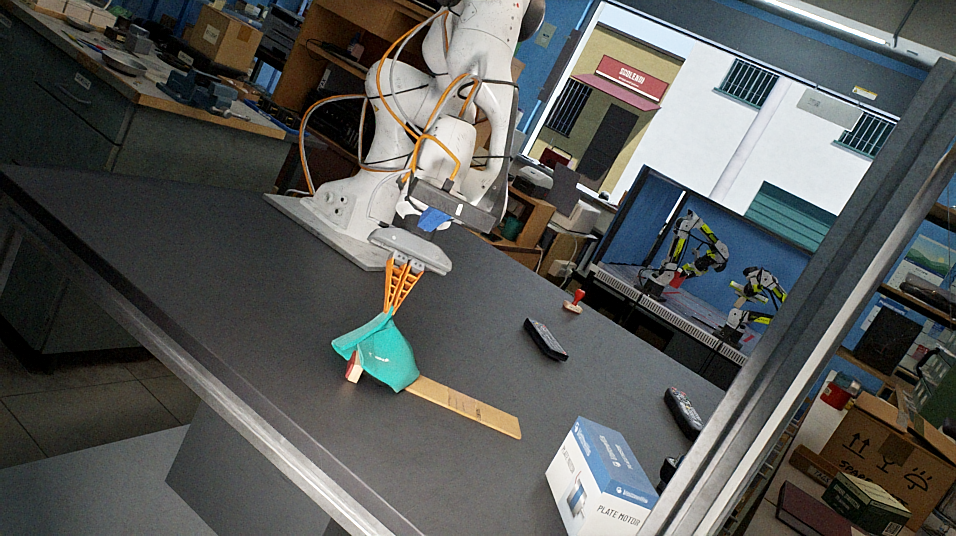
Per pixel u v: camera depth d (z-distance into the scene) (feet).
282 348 3.299
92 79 6.241
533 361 4.842
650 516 2.181
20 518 4.225
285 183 7.944
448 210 3.257
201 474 4.895
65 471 4.711
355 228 5.316
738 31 20.143
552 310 6.391
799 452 4.965
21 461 5.676
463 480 2.993
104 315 6.870
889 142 1.919
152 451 5.273
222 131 6.834
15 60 6.788
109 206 3.843
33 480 4.522
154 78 6.530
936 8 13.665
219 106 6.163
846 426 4.910
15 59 6.788
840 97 19.502
